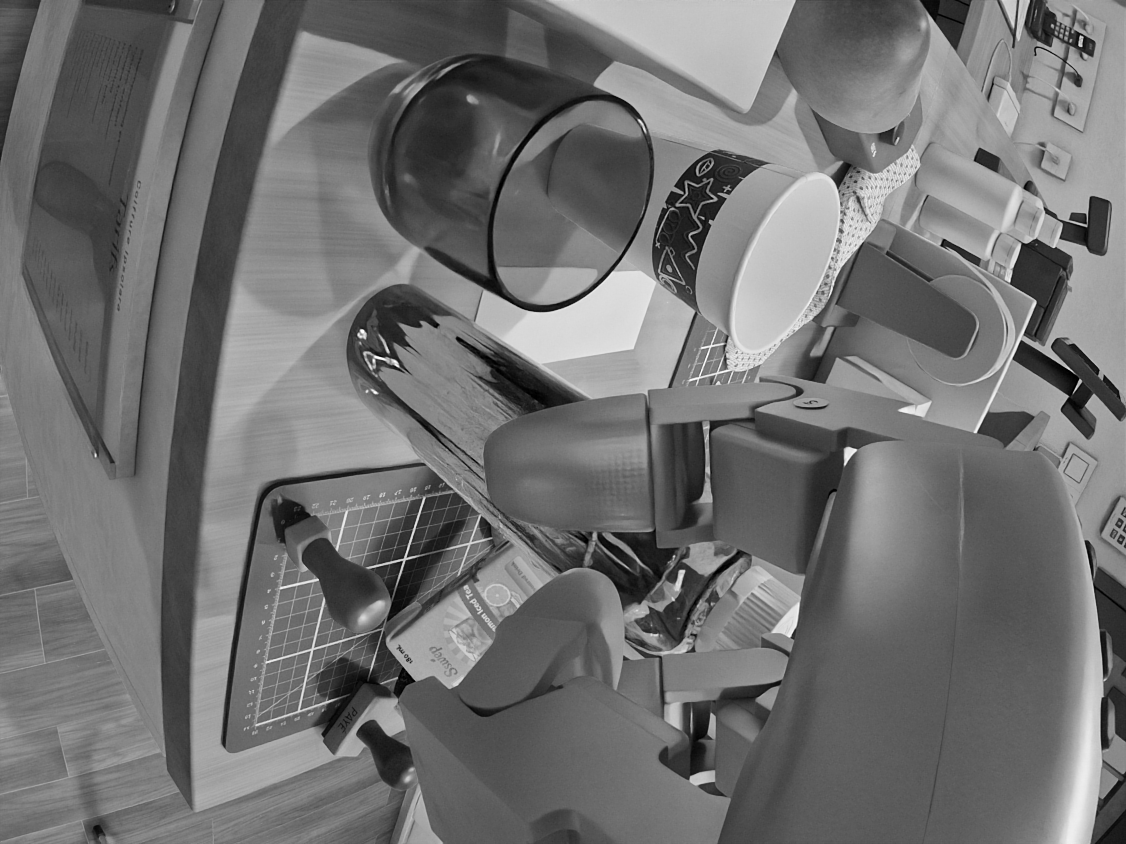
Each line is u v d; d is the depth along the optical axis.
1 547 1.076
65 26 0.502
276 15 0.240
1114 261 1.479
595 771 0.090
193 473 0.308
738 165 0.302
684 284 0.315
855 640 0.069
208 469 0.301
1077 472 1.601
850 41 0.336
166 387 0.320
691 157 0.312
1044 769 0.052
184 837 1.845
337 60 0.249
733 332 0.305
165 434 0.326
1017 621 0.064
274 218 0.267
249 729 0.395
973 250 0.753
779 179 0.290
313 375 0.319
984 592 0.068
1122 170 1.414
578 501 0.143
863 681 0.065
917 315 0.602
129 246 0.308
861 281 0.630
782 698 0.072
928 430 0.112
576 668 0.124
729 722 0.146
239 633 0.355
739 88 0.300
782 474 0.120
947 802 0.053
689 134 0.420
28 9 0.688
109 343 0.335
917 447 0.097
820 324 0.656
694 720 0.168
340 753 0.441
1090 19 1.348
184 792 0.399
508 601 0.413
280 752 0.434
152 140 0.287
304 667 0.406
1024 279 1.349
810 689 0.068
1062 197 1.545
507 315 0.389
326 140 0.265
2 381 0.964
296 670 0.402
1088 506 1.596
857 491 0.091
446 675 0.412
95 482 0.417
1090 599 0.066
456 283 0.354
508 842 0.088
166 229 0.309
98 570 0.440
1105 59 1.363
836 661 0.069
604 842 0.080
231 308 0.273
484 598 0.412
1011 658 0.061
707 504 0.154
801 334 0.689
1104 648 0.067
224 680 0.367
